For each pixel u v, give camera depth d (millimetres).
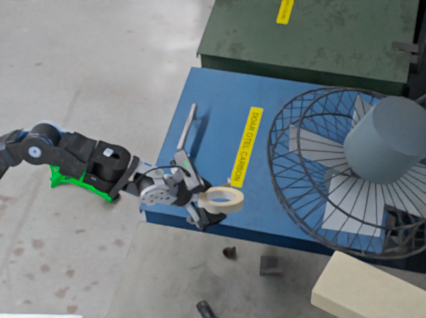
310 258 1760
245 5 2322
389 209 1875
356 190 1053
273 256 1739
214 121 2064
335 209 989
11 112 3166
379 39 2215
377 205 1036
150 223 1834
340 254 1691
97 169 1476
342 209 988
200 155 2000
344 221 1025
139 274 1755
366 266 1671
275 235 1866
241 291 1719
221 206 1612
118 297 1723
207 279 1740
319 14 2286
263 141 2018
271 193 1921
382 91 2168
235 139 2025
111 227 2822
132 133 3075
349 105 2077
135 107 3154
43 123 1492
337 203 1043
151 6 3502
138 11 3486
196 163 1985
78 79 3258
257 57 2195
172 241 1802
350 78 2156
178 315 1692
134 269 1763
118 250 2764
